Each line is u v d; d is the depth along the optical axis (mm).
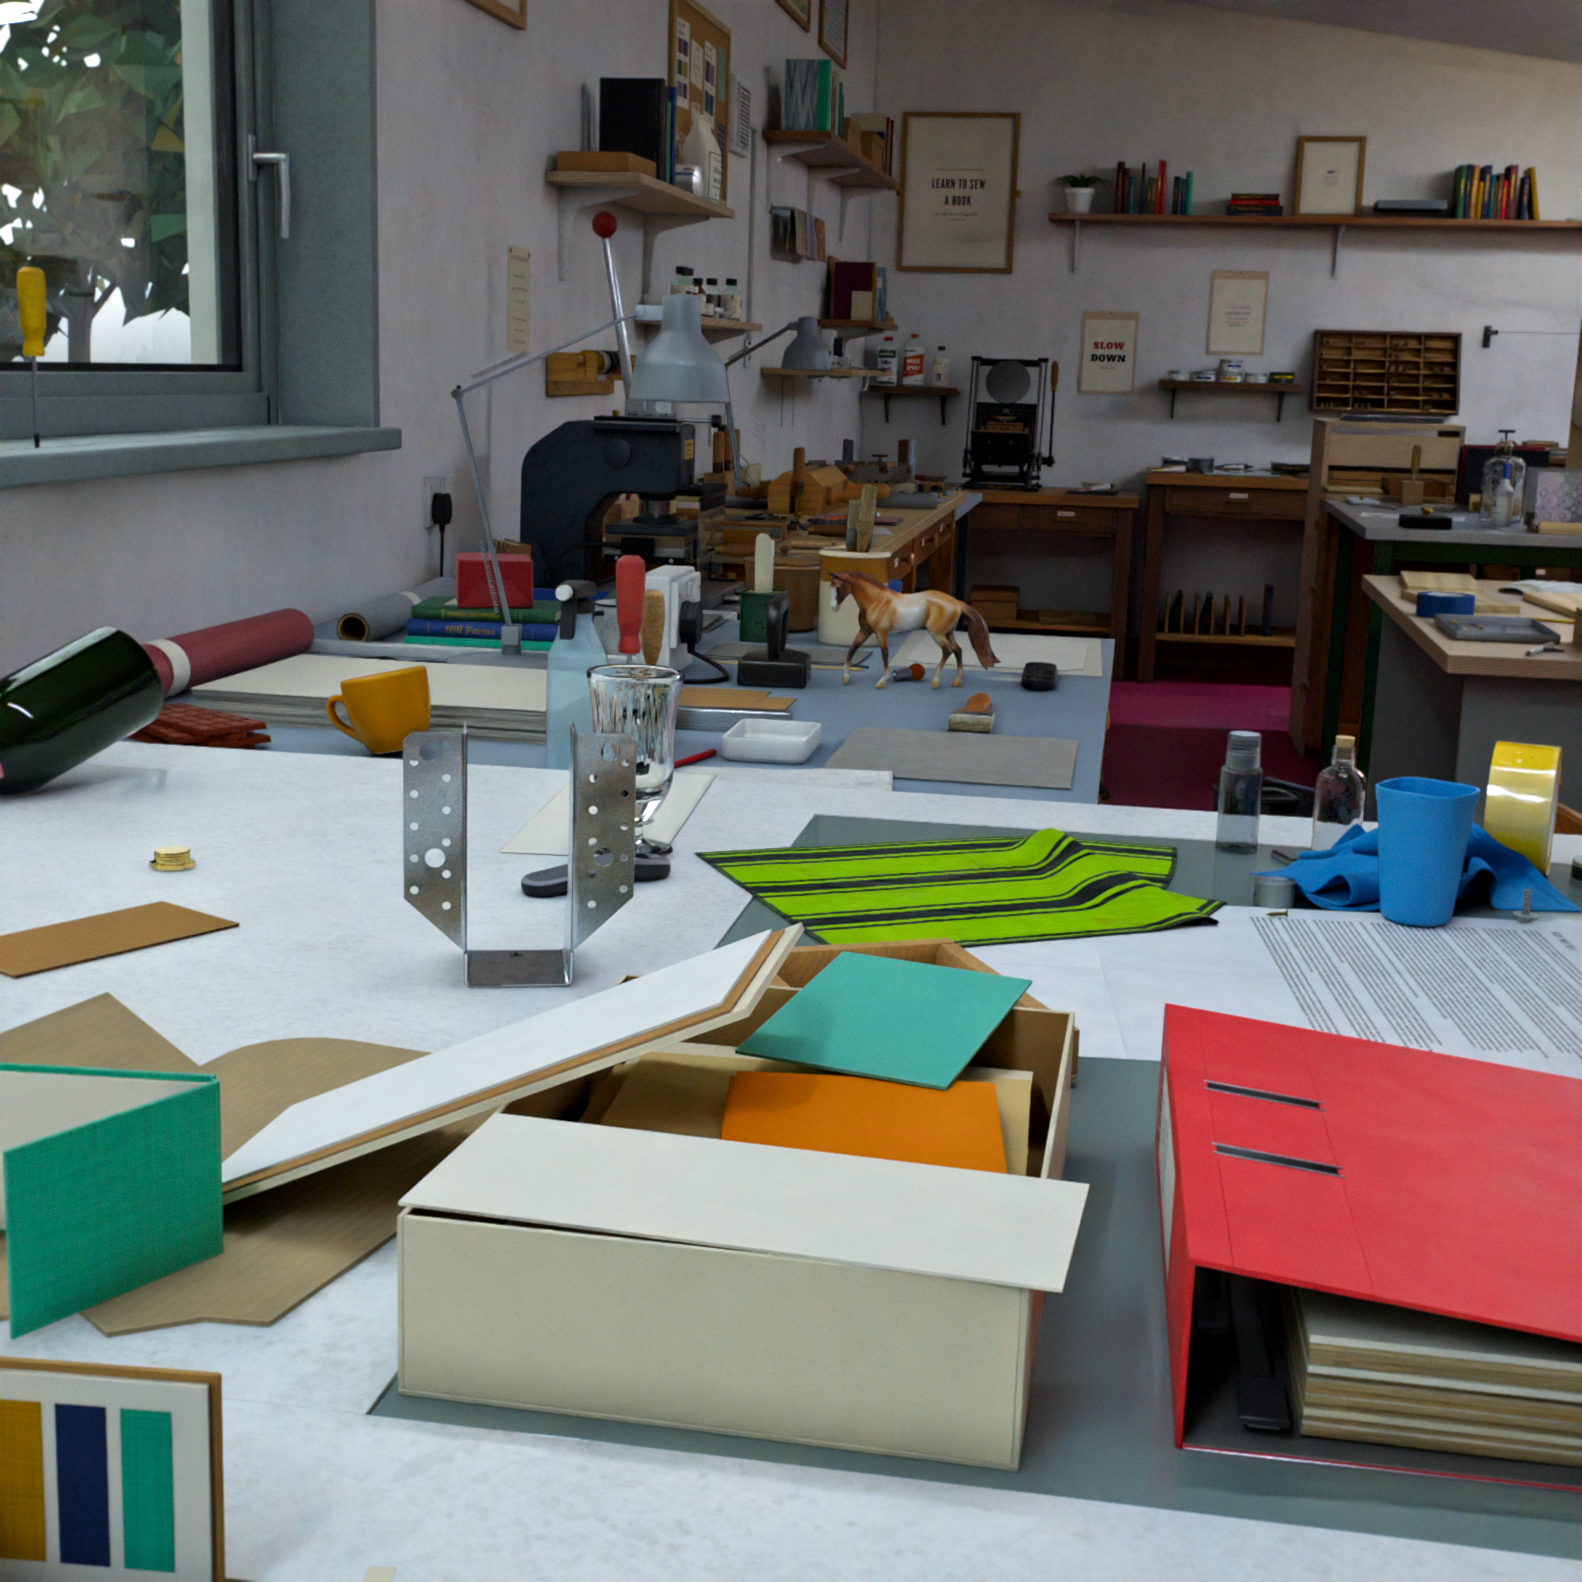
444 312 3699
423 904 1289
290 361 3299
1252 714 7990
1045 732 2445
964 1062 990
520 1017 1253
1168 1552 707
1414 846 1508
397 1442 762
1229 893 1611
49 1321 839
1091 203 8956
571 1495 731
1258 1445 777
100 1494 655
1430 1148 914
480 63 3810
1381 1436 775
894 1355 757
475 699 2329
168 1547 656
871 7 8769
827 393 8245
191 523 2762
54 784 1869
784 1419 770
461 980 1324
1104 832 1807
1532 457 6323
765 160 6628
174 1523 655
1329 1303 798
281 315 3287
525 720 2273
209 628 2607
